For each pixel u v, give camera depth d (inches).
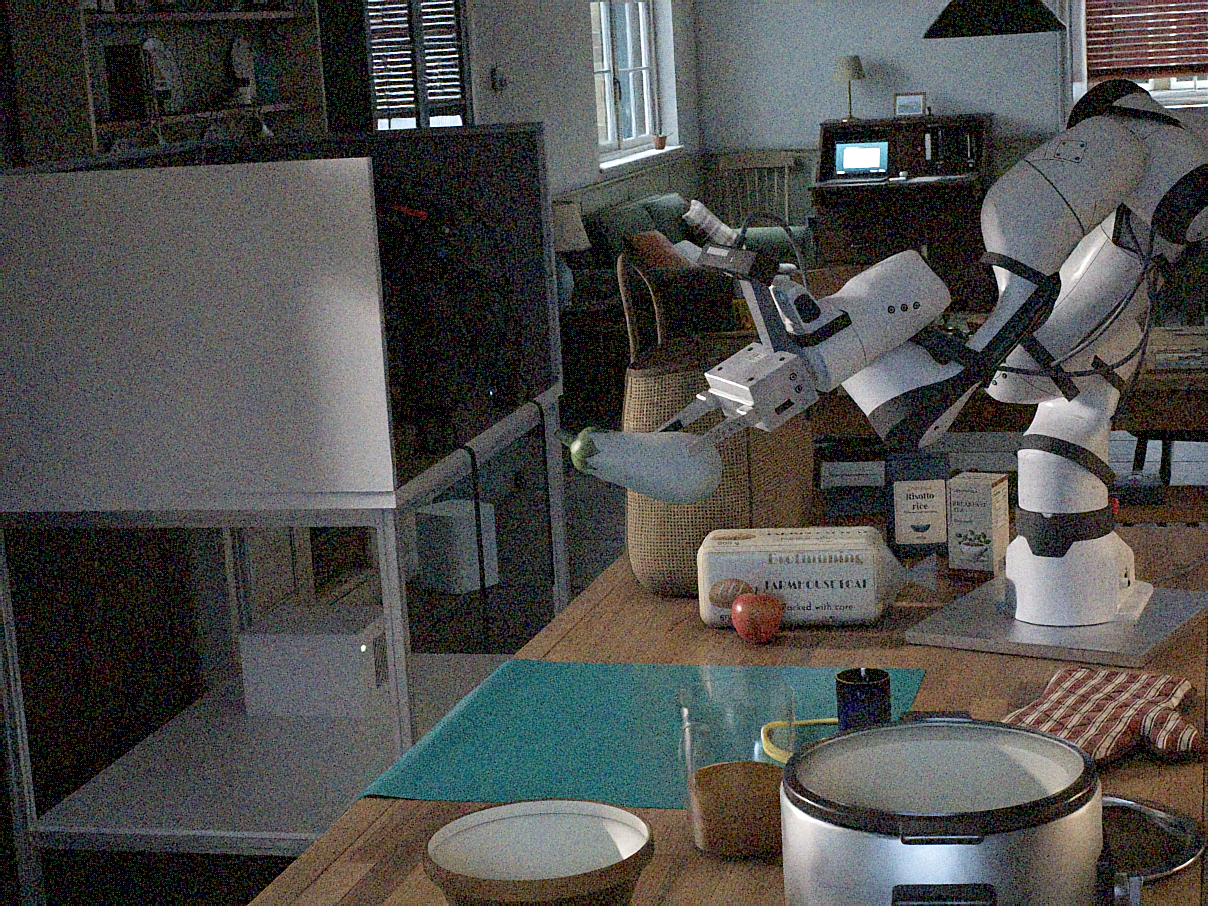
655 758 93.48
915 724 76.24
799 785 70.40
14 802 169.19
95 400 160.11
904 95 499.34
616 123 466.23
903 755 75.70
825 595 111.38
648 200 432.37
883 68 505.76
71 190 157.27
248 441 157.92
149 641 214.08
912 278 91.26
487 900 71.02
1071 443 106.34
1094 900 69.47
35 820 170.39
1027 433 108.58
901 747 75.67
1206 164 94.75
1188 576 117.64
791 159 512.01
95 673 203.49
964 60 500.51
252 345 156.37
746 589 112.01
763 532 114.09
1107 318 101.74
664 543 118.38
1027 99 498.47
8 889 181.00
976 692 99.93
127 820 169.05
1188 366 217.54
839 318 89.90
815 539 111.84
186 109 258.19
